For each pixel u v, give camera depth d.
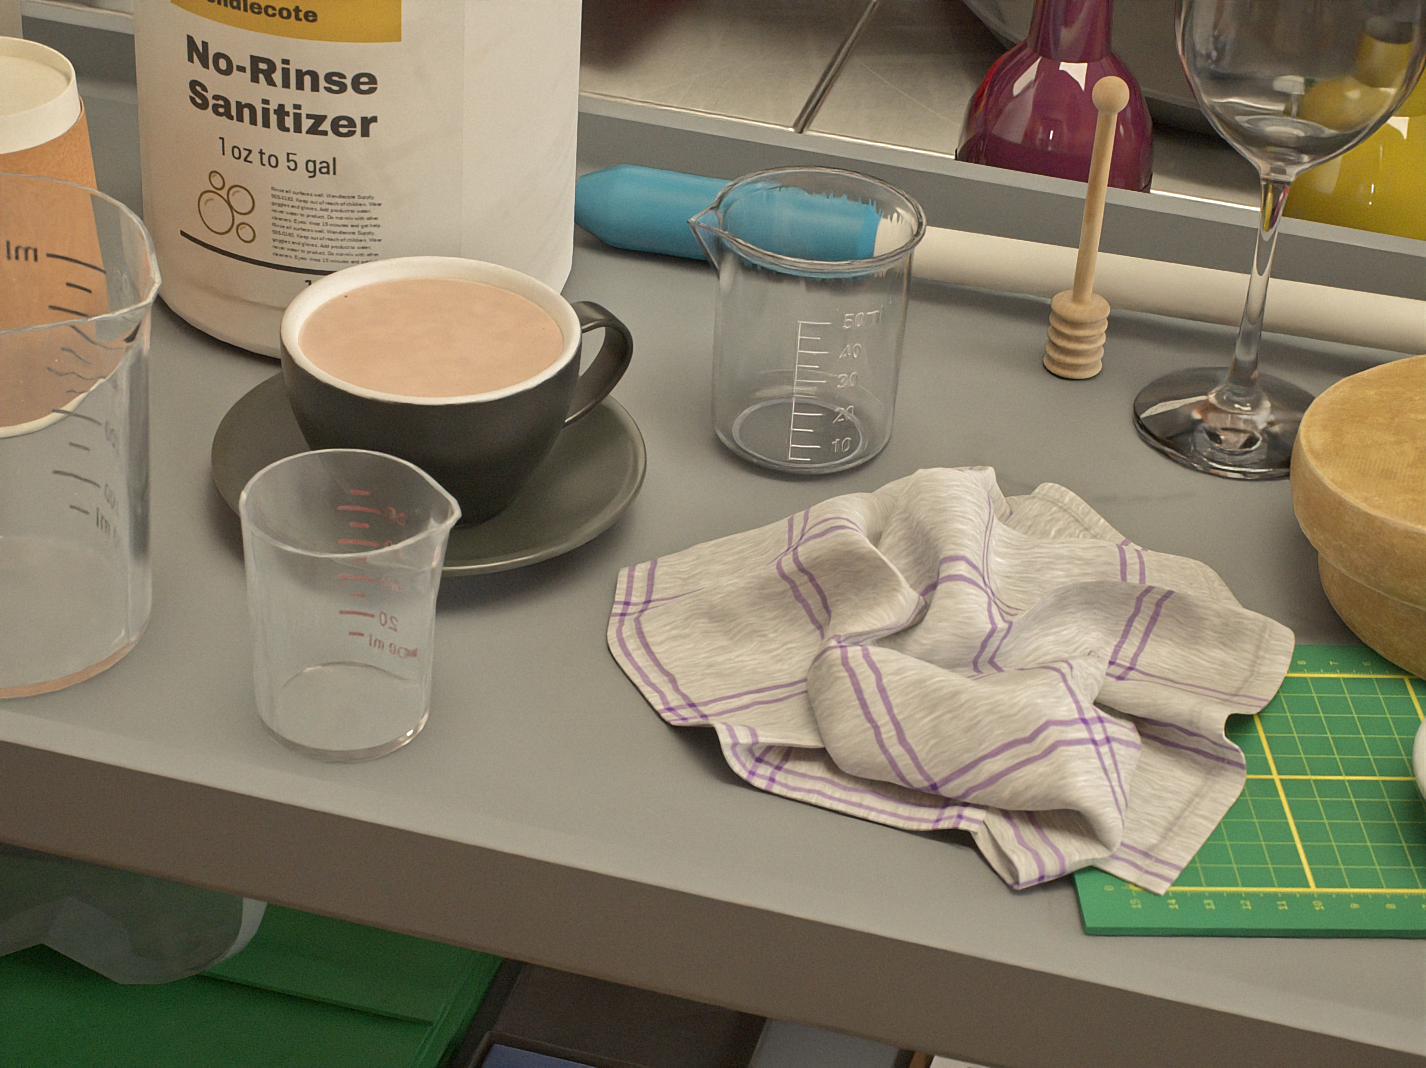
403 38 0.972
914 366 1.067
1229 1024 0.756
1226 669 0.915
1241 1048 0.759
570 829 0.842
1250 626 0.919
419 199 1.005
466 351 0.941
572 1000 1.309
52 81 0.979
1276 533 0.990
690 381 1.050
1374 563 0.900
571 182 1.068
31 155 0.950
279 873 0.815
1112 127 1.018
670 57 1.348
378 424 0.909
